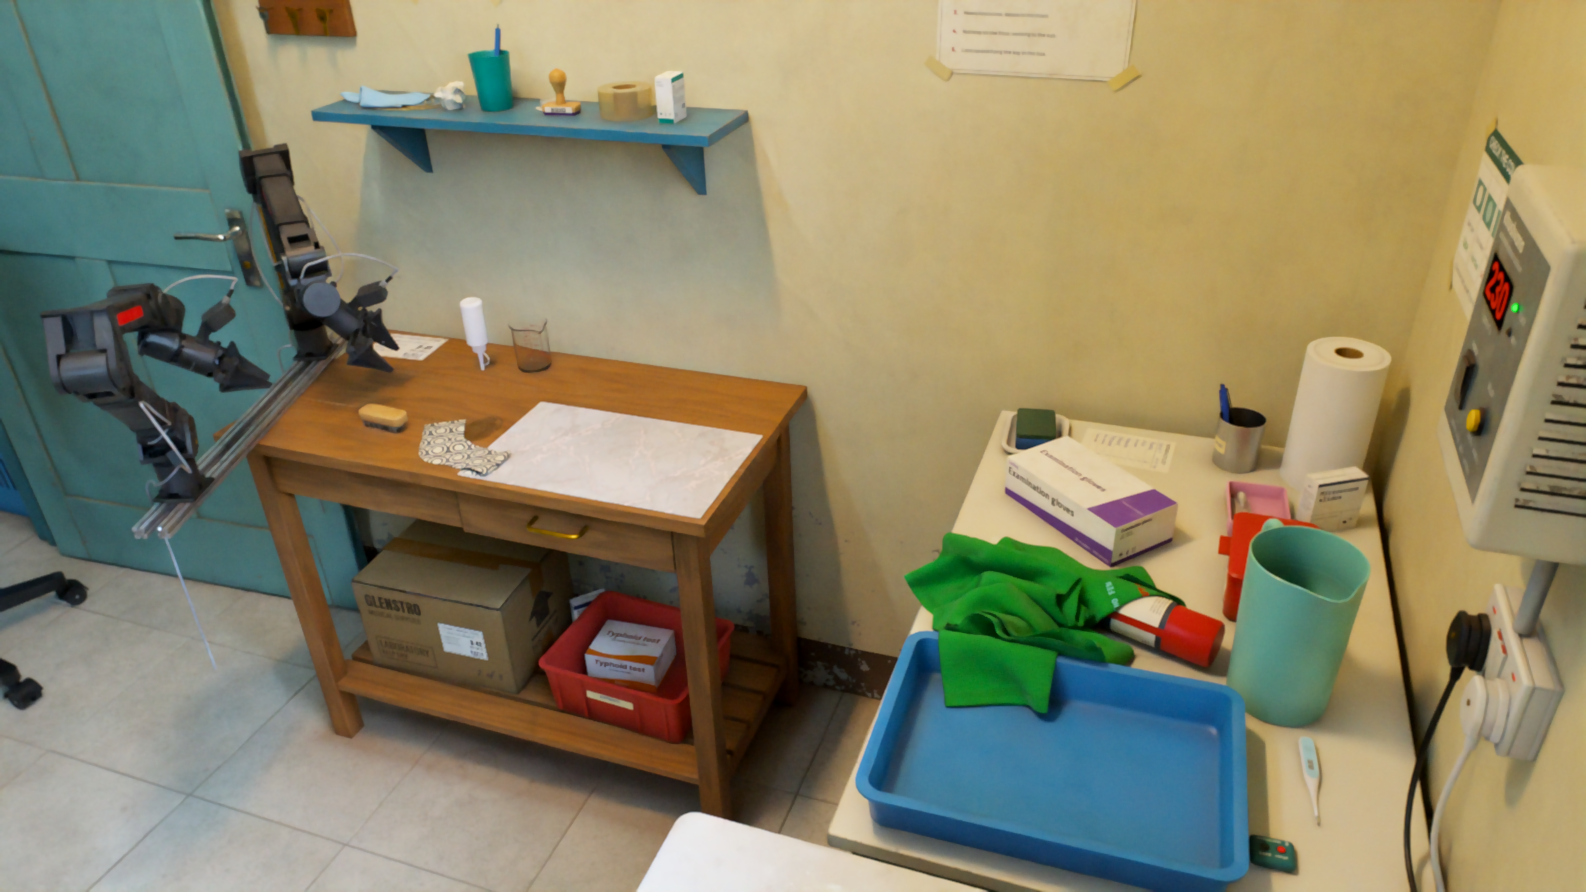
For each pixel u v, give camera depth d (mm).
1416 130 1598
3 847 2227
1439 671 1294
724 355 2201
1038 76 1740
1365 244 1695
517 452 1962
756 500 2352
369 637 2391
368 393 2189
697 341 2207
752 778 2317
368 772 2369
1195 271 1803
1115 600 1425
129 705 2575
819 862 1089
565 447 1972
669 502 1804
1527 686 929
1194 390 1901
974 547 1520
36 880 2154
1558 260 769
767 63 1883
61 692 2622
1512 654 967
